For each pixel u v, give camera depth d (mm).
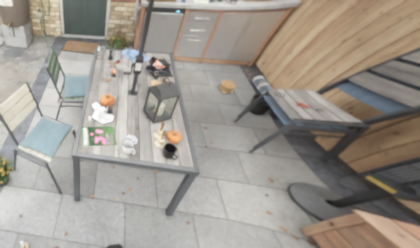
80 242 2002
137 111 2068
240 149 2681
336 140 2593
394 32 2495
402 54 2303
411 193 1904
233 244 2002
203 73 3733
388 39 2503
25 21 4073
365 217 1793
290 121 2368
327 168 2546
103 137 1850
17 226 2098
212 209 2198
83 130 1904
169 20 3511
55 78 2553
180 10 3395
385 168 1949
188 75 3699
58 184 2378
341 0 2883
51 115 3082
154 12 3475
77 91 2643
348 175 2447
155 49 3855
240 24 3440
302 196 2279
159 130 1828
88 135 1865
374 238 1797
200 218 2140
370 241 1812
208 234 2047
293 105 2405
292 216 2190
